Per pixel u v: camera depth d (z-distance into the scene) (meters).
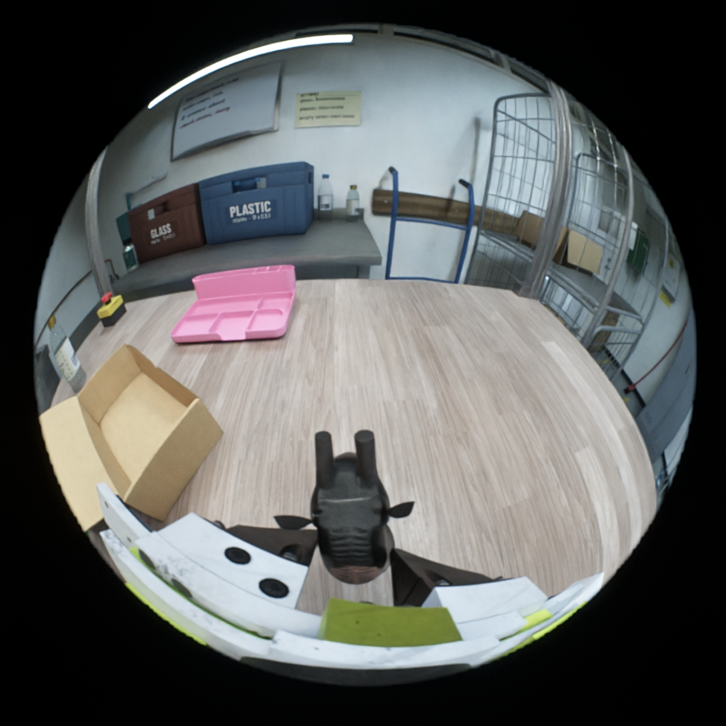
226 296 0.404
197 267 0.535
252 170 0.563
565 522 0.144
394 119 0.695
